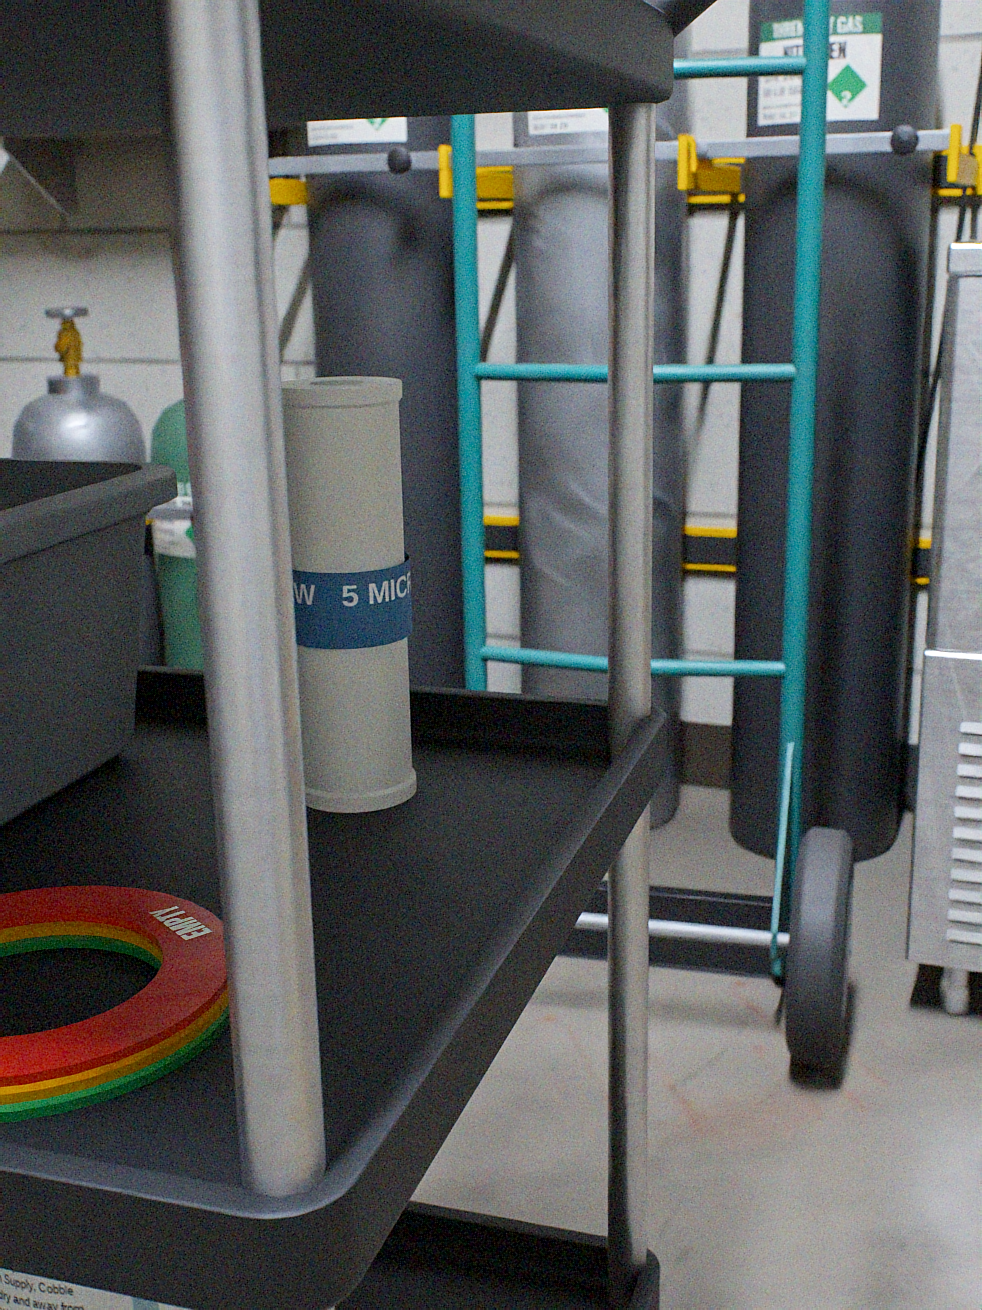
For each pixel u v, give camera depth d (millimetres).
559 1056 1517
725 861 1975
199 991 589
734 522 2122
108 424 2265
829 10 1372
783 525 1851
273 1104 428
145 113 768
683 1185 1309
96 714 846
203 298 369
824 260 1749
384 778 803
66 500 753
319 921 674
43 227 2419
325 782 801
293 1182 436
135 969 633
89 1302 643
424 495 2051
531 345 1927
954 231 1918
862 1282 1184
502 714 901
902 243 1755
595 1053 1521
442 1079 514
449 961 635
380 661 786
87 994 613
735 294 2040
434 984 615
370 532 766
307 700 794
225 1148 508
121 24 448
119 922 654
